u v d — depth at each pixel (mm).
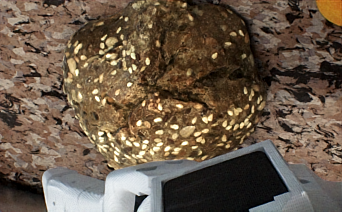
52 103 411
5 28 405
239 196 124
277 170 133
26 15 398
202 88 340
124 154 364
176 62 344
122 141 360
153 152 354
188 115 342
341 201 172
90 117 370
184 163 182
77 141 414
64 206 212
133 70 346
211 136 348
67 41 395
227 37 346
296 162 374
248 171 136
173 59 346
